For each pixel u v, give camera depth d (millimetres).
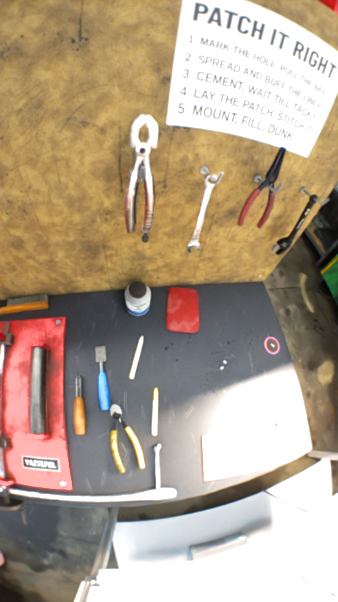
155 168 313
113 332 577
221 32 103
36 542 634
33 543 621
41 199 322
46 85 150
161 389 512
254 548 330
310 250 2291
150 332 588
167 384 520
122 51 131
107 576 257
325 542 236
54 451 392
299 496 784
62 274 532
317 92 159
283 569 237
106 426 451
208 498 974
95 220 396
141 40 118
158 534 687
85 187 324
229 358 569
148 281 628
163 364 546
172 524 727
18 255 433
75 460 396
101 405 457
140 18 86
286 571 227
